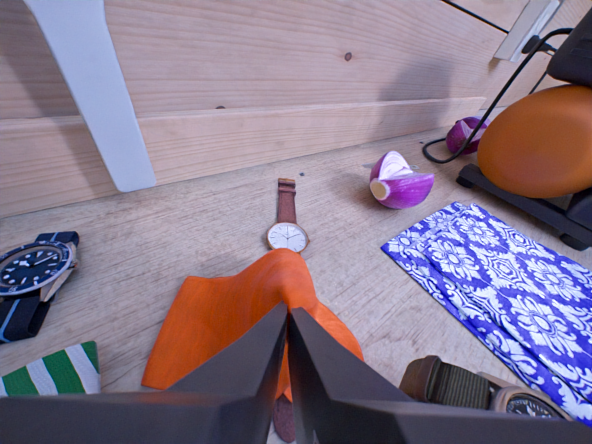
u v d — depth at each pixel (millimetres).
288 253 134
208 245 191
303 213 244
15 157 157
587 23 225
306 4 225
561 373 155
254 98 256
